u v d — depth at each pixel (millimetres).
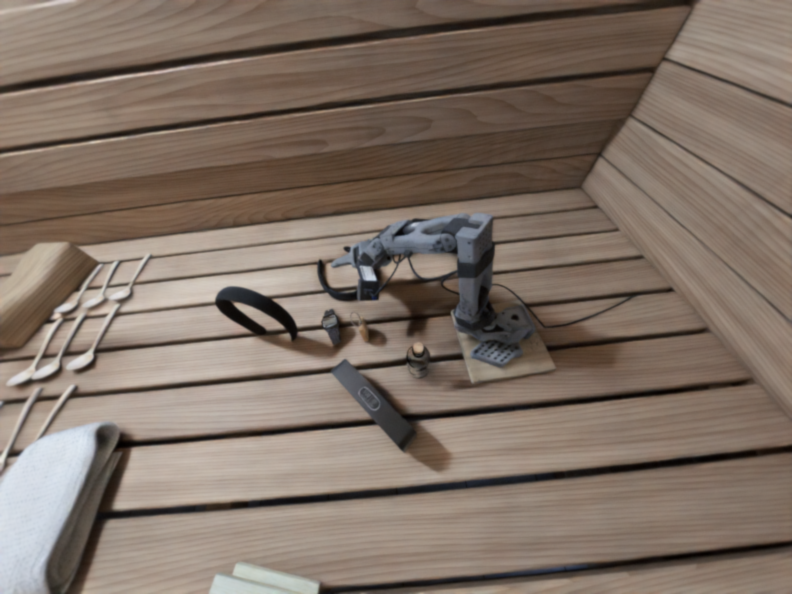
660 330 462
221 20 399
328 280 596
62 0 368
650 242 552
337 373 388
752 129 376
